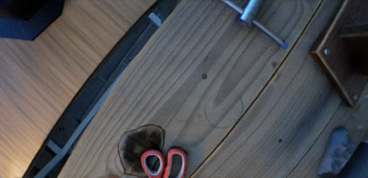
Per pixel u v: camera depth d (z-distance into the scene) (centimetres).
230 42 27.0
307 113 31.5
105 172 27.9
